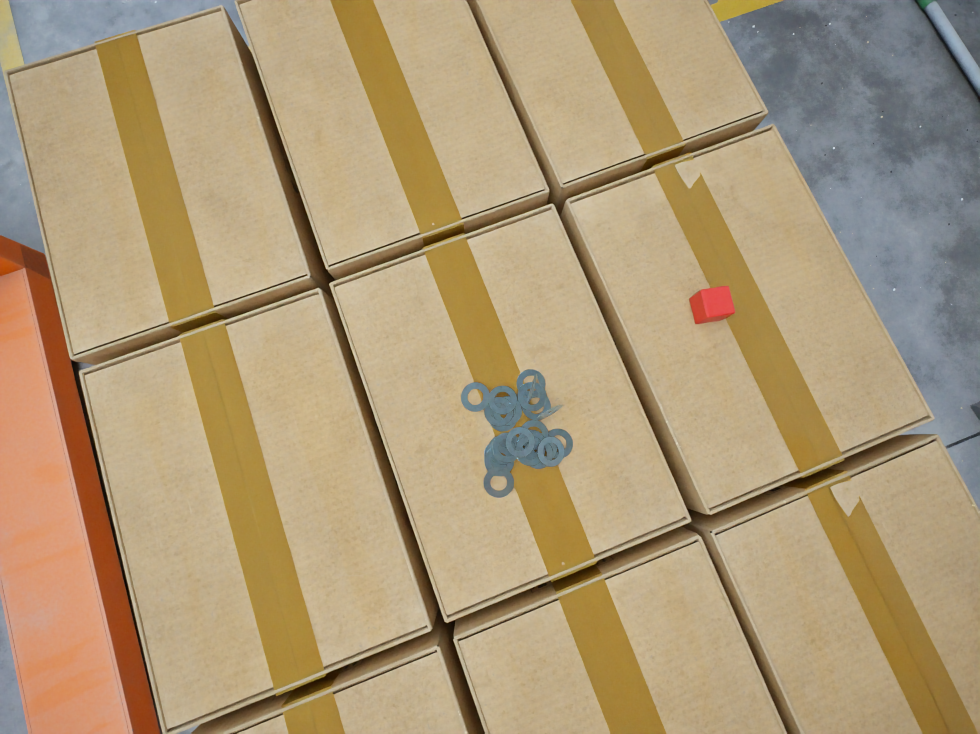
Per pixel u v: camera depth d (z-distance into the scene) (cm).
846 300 50.0
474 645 44.1
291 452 46.9
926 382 96.2
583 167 52.3
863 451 51.0
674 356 48.8
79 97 53.4
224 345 48.5
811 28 110.1
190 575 44.9
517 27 55.3
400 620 44.4
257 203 51.3
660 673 43.8
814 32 109.9
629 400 48.0
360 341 48.8
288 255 50.4
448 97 53.7
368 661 46.1
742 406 48.0
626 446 47.2
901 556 45.6
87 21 108.9
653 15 55.7
